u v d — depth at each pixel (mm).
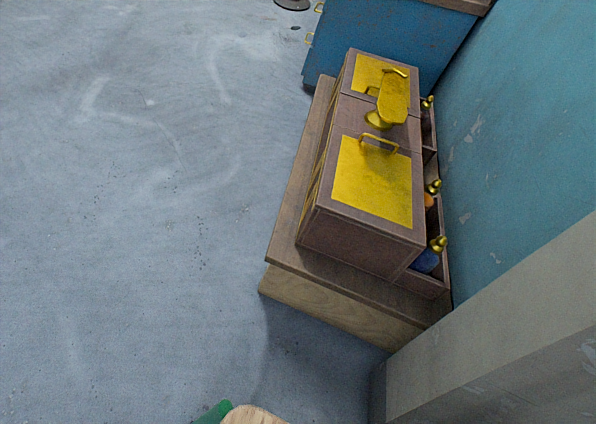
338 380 982
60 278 1085
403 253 856
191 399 917
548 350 519
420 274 887
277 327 1056
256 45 2111
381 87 1062
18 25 1989
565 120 801
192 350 991
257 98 1776
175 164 1436
